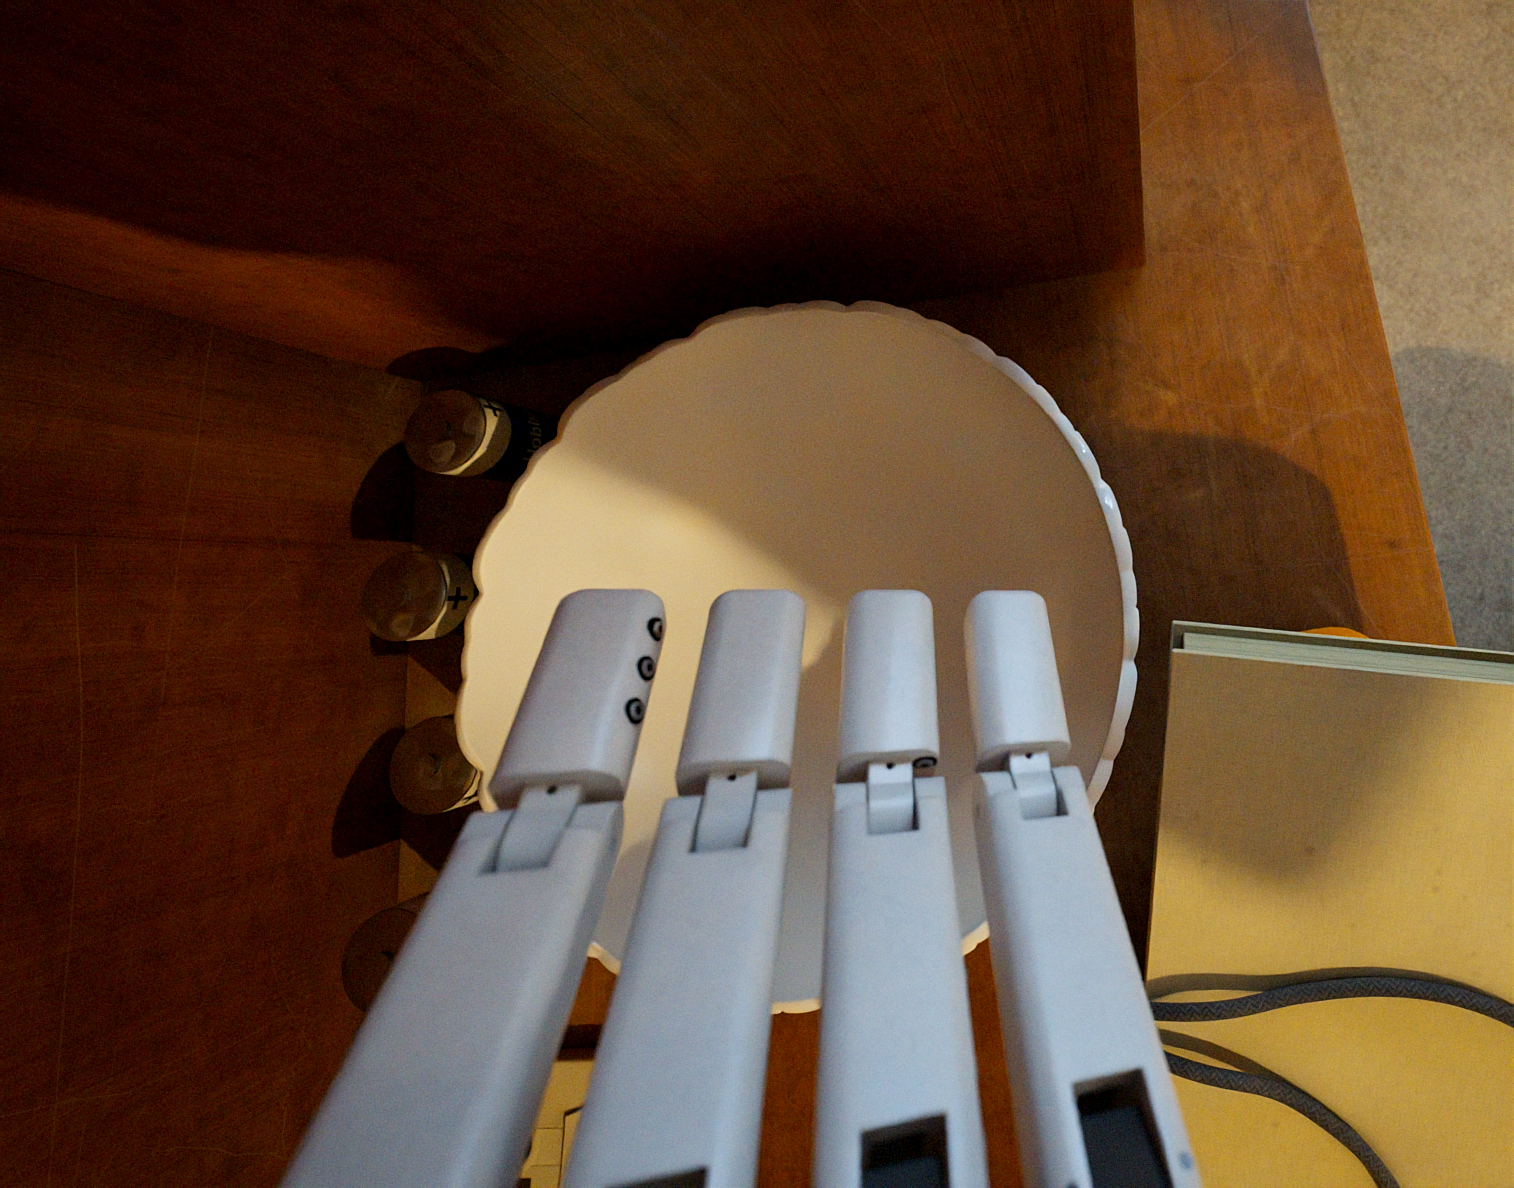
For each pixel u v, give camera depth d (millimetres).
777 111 210
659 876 85
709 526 318
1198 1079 229
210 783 261
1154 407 334
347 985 254
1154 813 302
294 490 301
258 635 281
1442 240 1111
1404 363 1080
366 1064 65
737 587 320
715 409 302
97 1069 225
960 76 207
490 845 84
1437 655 248
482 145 207
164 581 257
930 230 287
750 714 103
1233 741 229
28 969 215
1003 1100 286
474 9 165
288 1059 271
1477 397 1063
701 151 222
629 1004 73
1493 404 1060
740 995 76
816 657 315
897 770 105
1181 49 367
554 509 279
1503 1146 232
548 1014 73
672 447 301
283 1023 271
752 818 93
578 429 273
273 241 236
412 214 232
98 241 224
